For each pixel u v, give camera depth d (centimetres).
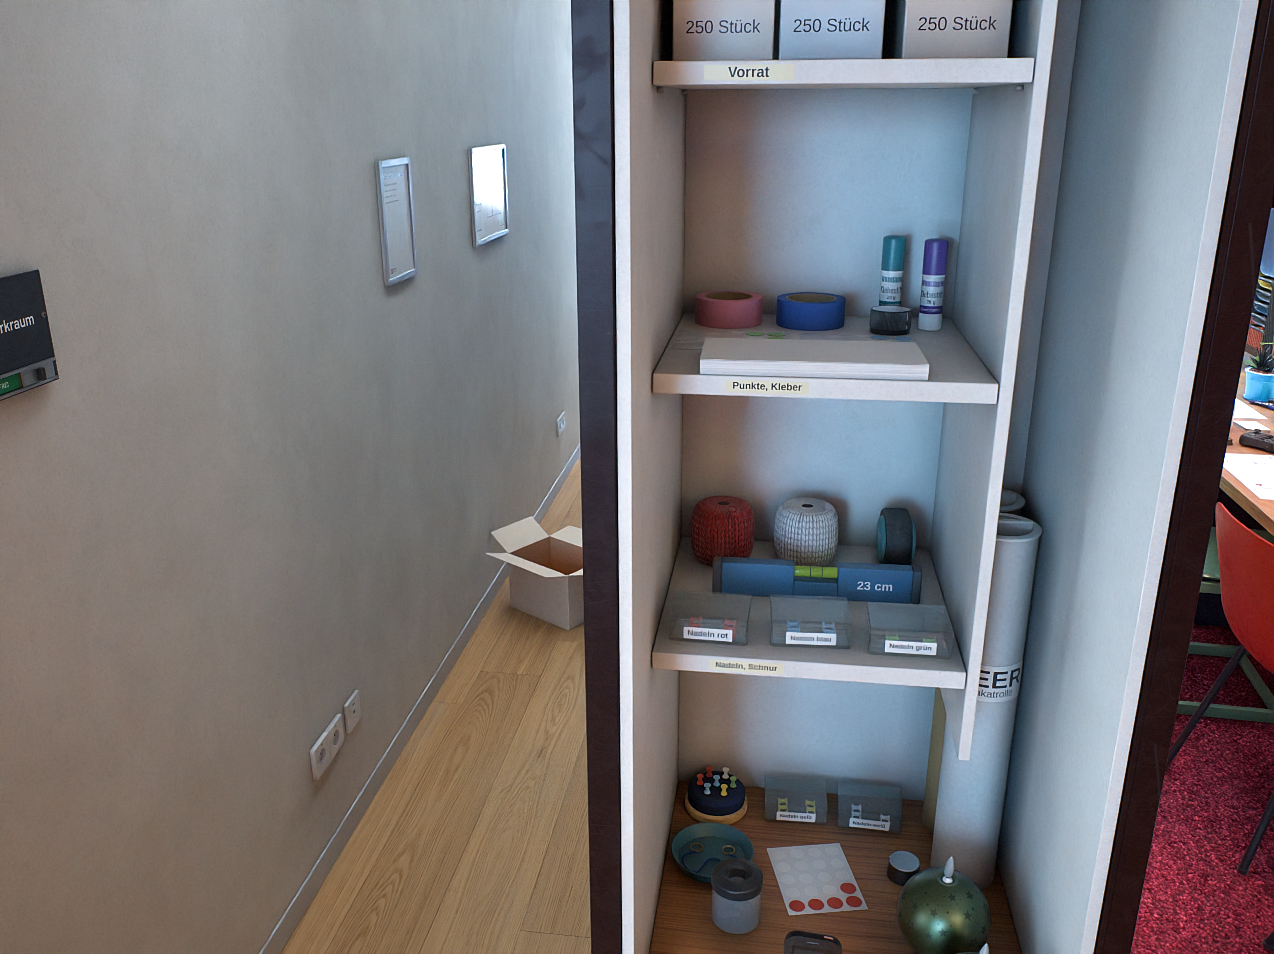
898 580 117.3
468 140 353.9
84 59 160.4
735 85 94.3
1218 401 79.5
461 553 366.2
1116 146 97.0
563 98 497.8
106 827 173.9
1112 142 98.2
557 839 275.4
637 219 85.3
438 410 334.9
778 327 118.5
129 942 181.5
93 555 167.7
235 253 207.2
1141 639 86.7
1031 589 116.8
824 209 121.4
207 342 198.4
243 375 212.3
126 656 177.5
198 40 190.9
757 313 118.9
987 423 99.3
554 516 491.9
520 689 346.3
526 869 264.6
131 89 172.2
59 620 160.3
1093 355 101.5
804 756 145.2
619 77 78.3
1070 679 104.6
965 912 113.1
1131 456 89.3
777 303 119.2
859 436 129.5
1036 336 122.6
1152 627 86.3
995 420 95.7
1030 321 122.2
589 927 245.8
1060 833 105.6
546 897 255.2
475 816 284.5
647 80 87.7
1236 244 75.8
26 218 149.6
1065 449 110.0
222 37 198.9
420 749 314.3
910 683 105.1
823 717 142.8
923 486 130.4
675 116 109.9
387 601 297.5
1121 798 92.0
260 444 220.5
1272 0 70.6
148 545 182.4
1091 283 103.2
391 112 284.7
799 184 120.9
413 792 294.7
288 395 232.2
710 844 135.8
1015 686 119.7
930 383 95.1
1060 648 108.6
